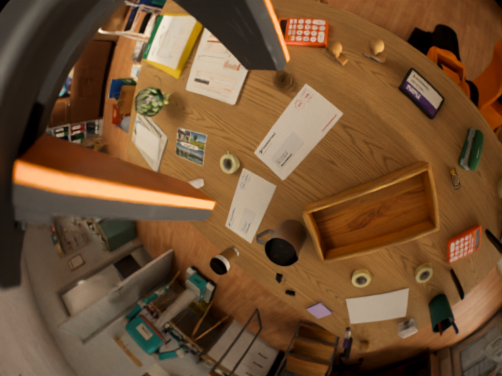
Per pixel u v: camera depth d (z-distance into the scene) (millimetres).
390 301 383
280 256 443
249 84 400
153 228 2520
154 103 463
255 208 515
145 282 2143
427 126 233
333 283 468
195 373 1706
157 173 59
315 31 263
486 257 173
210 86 444
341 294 466
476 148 144
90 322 1263
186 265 2358
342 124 333
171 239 2314
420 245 307
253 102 413
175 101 535
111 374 1071
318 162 389
